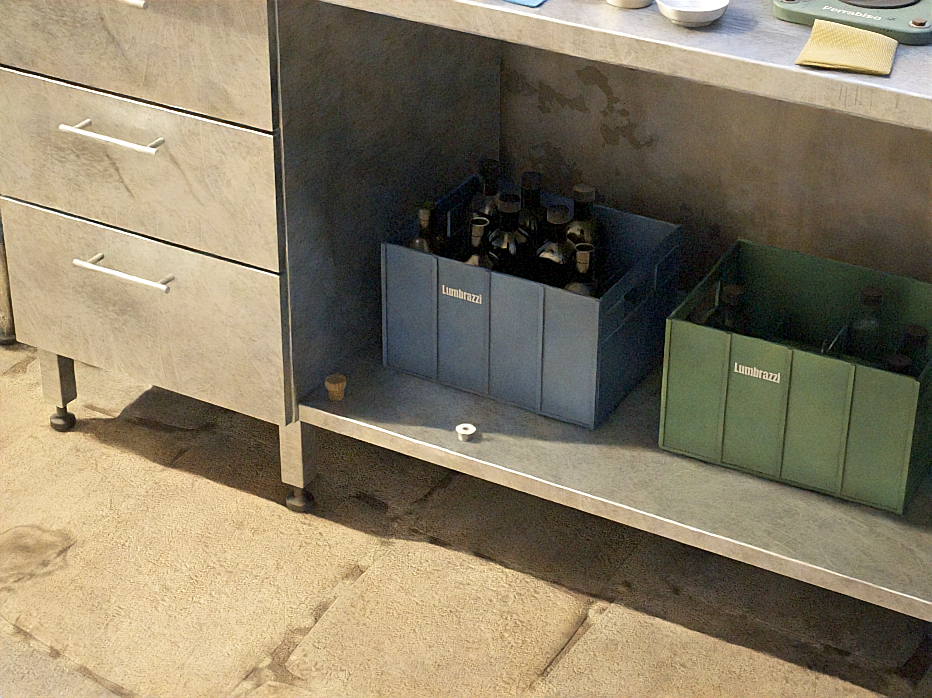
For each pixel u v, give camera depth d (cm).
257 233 286.6
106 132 292.5
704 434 286.8
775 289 301.9
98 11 283.1
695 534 275.2
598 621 290.5
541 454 290.3
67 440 330.1
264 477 321.1
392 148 307.3
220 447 328.4
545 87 333.9
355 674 279.7
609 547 305.6
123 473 321.9
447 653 283.7
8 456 326.0
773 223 323.9
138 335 307.7
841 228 318.2
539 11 246.4
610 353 293.1
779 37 239.6
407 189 314.9
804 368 274.3
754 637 287.3
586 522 311.1
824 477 280.7
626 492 282.2
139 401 340.3
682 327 280.5
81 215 302.5
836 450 277.8
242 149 281.1
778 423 280.2
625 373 300.5
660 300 305.6
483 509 313.9
